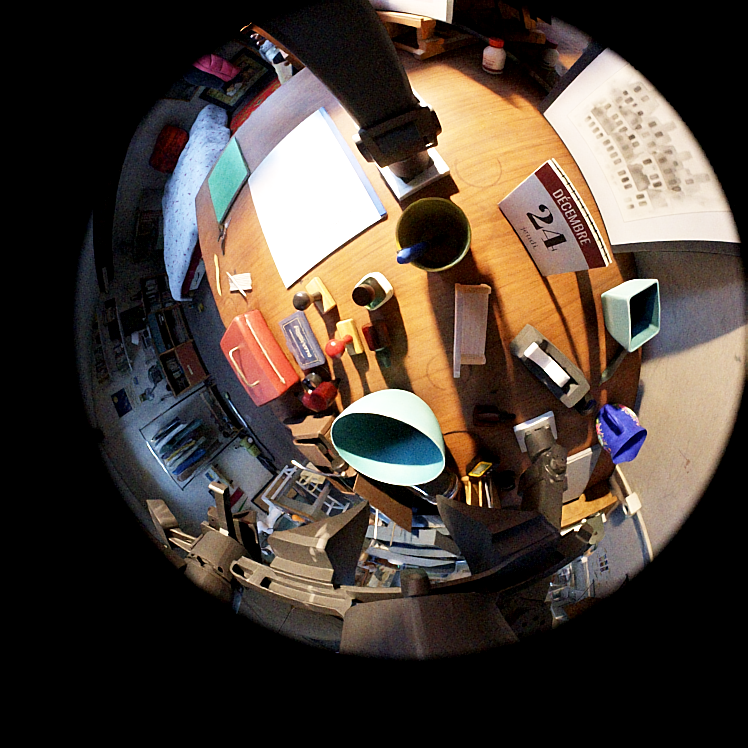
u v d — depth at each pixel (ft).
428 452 1.023
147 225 2.789
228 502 0.271
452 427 1.197
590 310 0.816
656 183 0.221
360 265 1.004
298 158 0.858
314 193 0.916
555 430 1.009
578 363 0.910
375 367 1.167
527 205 0.627
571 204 0.446
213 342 5.524
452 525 0.260
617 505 0.803
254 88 2.101
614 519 0.731
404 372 1.137
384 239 0.941
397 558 1.948
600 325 0.820
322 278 1.068
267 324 1.269
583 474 1.065
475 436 1.189
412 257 0.551
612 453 0.641
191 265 3.645
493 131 0.655
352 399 1.288
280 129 0.801
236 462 6.271
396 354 1.113
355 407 0.828
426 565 2.007
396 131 0.389
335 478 1.349
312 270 1.067
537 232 0.681
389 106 0.291
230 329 1.075
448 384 1.106
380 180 0.851
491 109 0.602
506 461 1.221
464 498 1.258
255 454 6.839
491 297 0.922
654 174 0.205
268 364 1.135
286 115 0.755
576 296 0.819
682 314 0.364
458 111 0.646
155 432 2.792
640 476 0.596
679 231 0.214
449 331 1.014
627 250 0.573
